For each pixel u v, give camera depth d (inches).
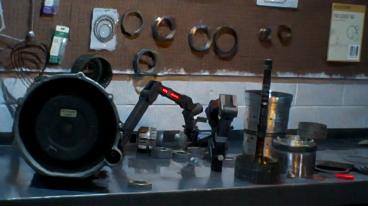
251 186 183.85
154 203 172.60
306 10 238.79
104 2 207.44
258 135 189.72
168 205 174.27
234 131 232.29
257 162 187.09
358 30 246.21
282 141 198.87
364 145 244.36
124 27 210.01
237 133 232.87
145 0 212.70
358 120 253.95
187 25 219.52
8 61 197.96
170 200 174.32
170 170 191.99
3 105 200.40
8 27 196.74
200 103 226.36
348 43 244.89
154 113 220.12
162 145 207.29
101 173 183.31
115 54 210.94
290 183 189.76
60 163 171.88
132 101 216.51
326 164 205.88
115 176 181.81
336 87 247.97
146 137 206.48
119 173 184.80
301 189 190.44
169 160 202.12
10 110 201.27
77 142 168.16
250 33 229.21
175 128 223.81
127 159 199.11
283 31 234.34
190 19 219.69
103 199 166.88
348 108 251.38
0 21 195.60
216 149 195.25
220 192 179.98
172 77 221.12
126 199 169.35
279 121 209.20
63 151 167.85
